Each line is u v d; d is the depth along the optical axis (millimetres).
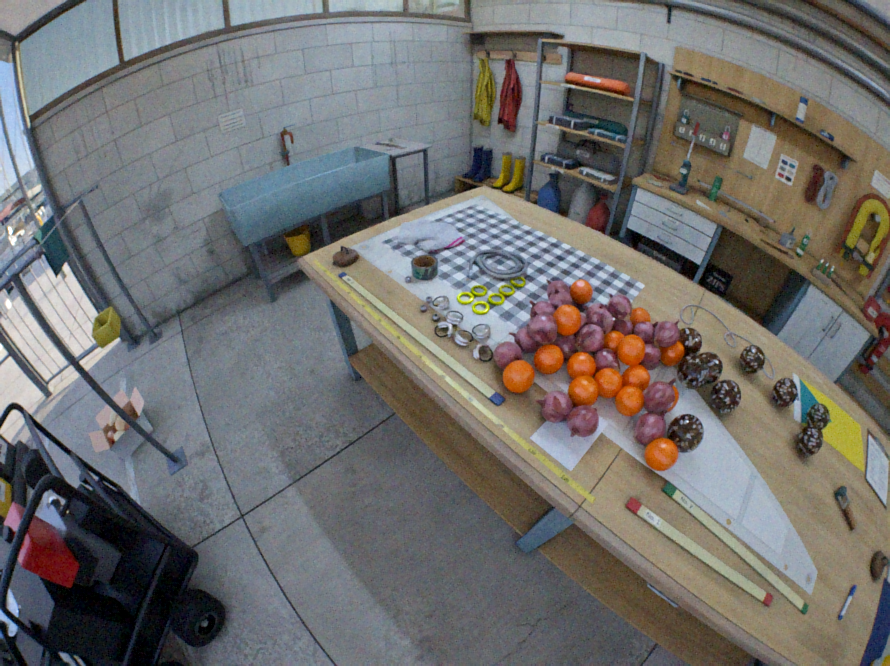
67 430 1416
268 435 1588
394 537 1241
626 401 717
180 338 2130
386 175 2456
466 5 2447
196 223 2124
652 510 576
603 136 2037
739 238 1903
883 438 454
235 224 1859
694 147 1855
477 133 3495
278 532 1222
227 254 2459
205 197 2072
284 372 1902
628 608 790
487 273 1180
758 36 915
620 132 2118
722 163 1735
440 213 1593
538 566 1123
